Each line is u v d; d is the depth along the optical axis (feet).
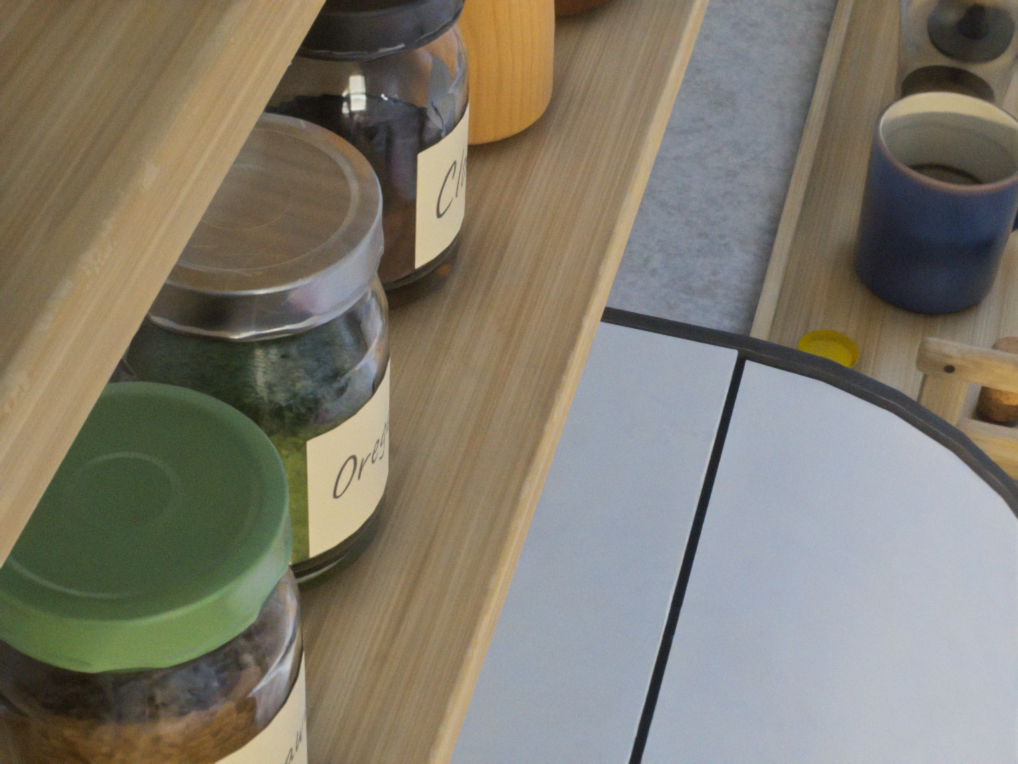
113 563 1.176
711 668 2.490
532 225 1.870
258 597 1.204
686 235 3.905
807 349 3.663
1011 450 3.448
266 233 1.380
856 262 3.791
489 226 1.866
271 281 1.346
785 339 3.685
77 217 0.693
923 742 2.552
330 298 1.377
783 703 2.480
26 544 1.182
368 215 1.396
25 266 0.675
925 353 3.351
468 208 1.882
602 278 1.829
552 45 1.937
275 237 1.378
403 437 1.678
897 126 3.726
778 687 2.492
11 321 0.656
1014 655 2.793
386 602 1.558
